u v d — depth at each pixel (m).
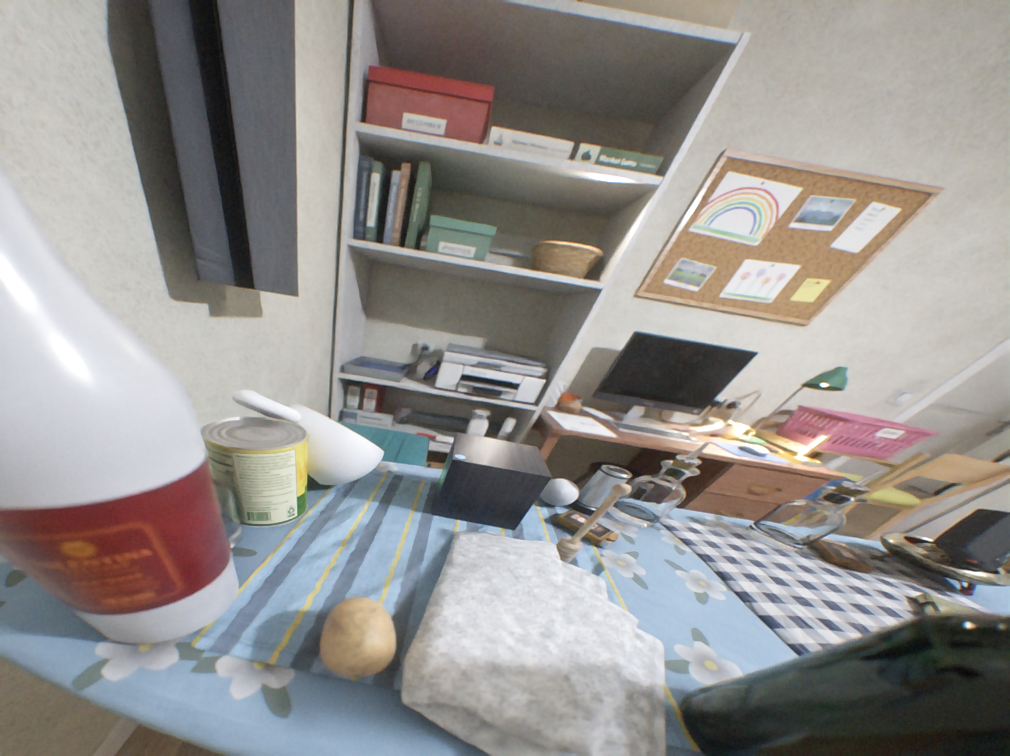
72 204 0.375
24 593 0.199
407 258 1.166
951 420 2.559
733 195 1.169
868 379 1.538
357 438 0.308
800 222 1.198
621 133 1.105
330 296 1.176
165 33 0.354
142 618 0.161
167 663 0.176
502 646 0.184
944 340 1.405
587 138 1.120
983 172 1.082
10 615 0.186
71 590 0.135
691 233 1.249
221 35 0.376
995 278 1.255
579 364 1.625
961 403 2.479
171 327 0.555
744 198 1.171
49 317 0.085
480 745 0.160
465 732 0.162
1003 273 1.243
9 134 0.313
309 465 0.310
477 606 0.209
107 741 0.680
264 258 0.567
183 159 0.416
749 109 1.044
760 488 1.375
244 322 0.742
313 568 0.252
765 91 1.017
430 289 1.472
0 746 0.475
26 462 0.091
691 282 1.350
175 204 0.498
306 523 0.299
